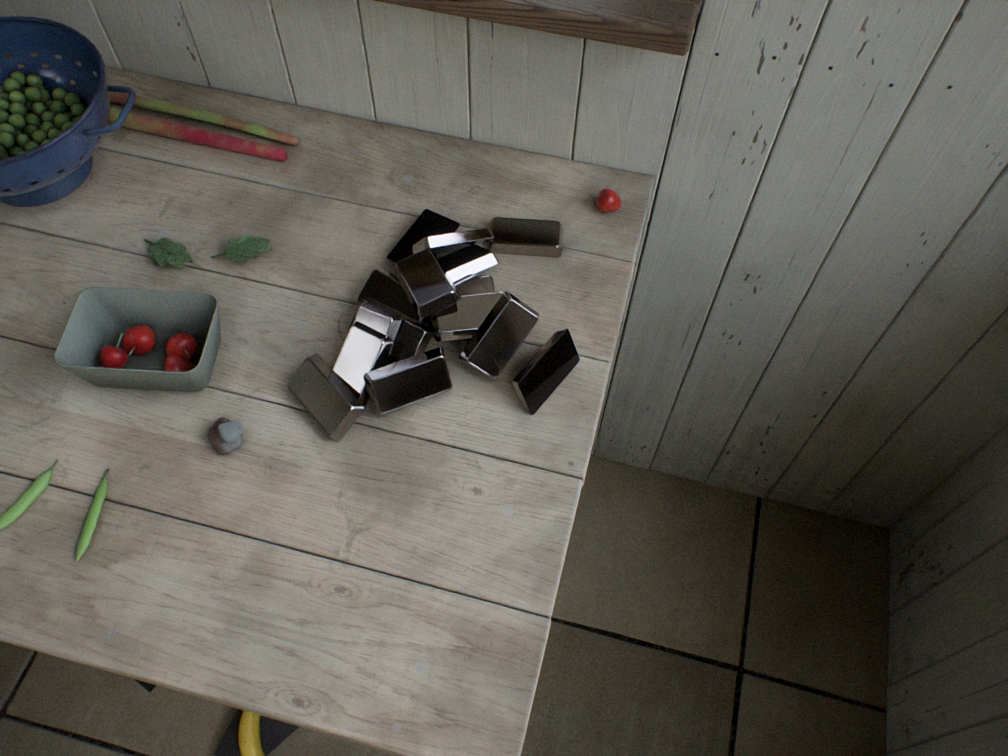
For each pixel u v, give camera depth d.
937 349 1.152
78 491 0.799
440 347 0.836
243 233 0.961
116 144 1.032
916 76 0.827
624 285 0.927
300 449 0.820
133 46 1.072
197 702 1.453
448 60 0.958
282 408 0.843
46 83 1.015
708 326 1.241
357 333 0.827
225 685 0.706
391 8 0.920
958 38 0.786
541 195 0.996
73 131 0.886
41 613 0.736
